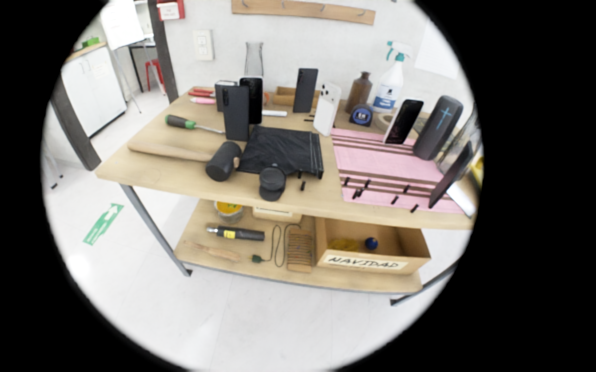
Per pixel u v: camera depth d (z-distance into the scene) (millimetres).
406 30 607
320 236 812
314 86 626
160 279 947
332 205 382
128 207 1282
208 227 891
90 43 1648
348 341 751
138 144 475
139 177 423
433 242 1123
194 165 460
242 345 748
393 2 557
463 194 400
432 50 623
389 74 636
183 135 558
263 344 754
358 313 846
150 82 3091
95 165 1559
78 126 1343
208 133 569
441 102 408
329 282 751
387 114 660
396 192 409
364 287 731
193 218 966
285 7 630
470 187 423
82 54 1540
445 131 423
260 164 466
